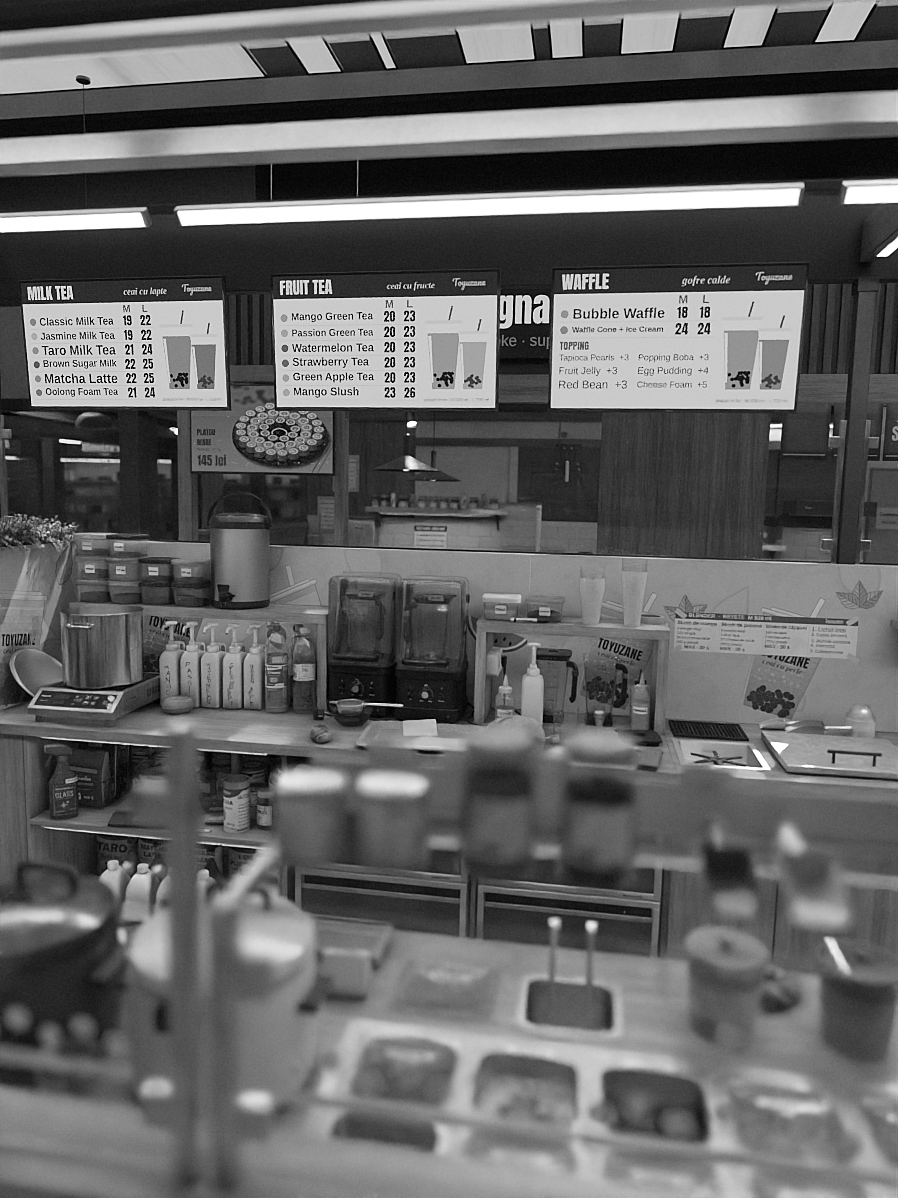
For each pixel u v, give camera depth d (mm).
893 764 2608
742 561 3114
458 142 1917
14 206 6608
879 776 2540
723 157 6398
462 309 3158
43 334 3457
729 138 1862
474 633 3315
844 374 4552
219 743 2820
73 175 6499
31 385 3511
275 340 3300
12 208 6613
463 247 3204
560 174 6811
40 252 3492
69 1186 805
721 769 916
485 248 3191
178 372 3393
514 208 2347
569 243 3138
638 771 2594
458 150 1961
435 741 2840
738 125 1807
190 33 1488
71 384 3481
